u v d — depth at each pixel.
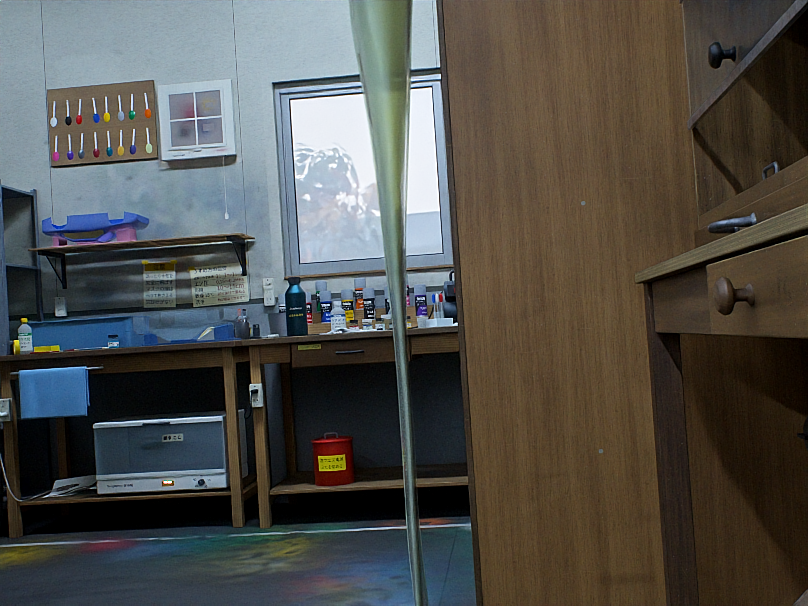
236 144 4.446
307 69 4.424
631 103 1.710
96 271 4.503
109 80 4.517
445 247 4.389
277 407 4.404
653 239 1.701
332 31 4.417
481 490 1.721
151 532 3.889
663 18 1.708
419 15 4.378
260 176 4.435
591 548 1.700
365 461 4.358
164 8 4.498
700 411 1.687
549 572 1.706
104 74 4.520
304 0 4.433
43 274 4.529
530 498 1.713
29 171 4.546
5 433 3.976
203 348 3.872
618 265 1.706
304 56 4.427
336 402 4.377
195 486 3.922
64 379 3.887
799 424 1.670
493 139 1.733
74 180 4.524
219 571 3.143
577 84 1.720
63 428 4.440
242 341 3.814
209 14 4.476
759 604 1.670
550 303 1.716
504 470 1.718
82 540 3.816
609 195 1.710
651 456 1.693
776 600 1.667
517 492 1.715
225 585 2.955
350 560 3.177
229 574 3.093
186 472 3.923
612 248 1.708
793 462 1.669
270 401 4.408
